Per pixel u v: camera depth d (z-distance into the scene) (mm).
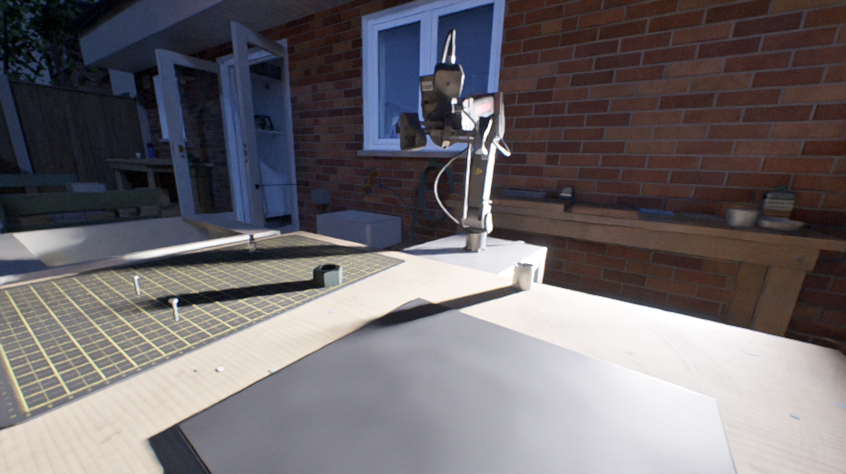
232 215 4029
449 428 278
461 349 399
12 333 396
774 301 1209
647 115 1634
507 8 1900
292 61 2988
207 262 687
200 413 284
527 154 1995
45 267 629
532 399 317
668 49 1542
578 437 274
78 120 4436
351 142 2782
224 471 233
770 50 1367
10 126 3942
